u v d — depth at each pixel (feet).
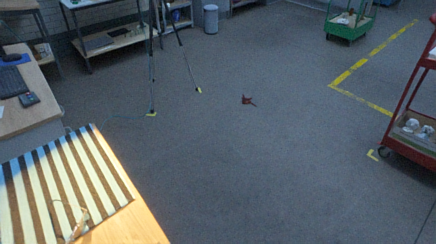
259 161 7.015
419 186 6.362
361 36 13.755
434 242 5.360
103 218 2.327
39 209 2.402
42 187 2.592
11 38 10.640
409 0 18.601
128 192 2.540
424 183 6.433
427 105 8.927
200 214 5.817
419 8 17.060
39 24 10.759
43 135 4.508
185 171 6.769
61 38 11.791
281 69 11.034
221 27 15.022
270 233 5.471
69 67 11.332
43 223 2.295
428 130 6.601
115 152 7.339
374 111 8.697
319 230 5.514
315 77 10.471
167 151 7.341
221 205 5.985
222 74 10.775
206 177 6.609
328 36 13.365
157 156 7.197
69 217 2.336
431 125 6.799
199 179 6.563
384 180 6.499
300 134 7.847
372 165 6.881
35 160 2.873
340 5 16.019
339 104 9.022
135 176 6.670
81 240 2.186
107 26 13.007
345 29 12.271
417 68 5.627
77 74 10.839
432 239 5.401
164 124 8.272
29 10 8.841
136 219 2.331
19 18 10.561
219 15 15.667
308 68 11.064
